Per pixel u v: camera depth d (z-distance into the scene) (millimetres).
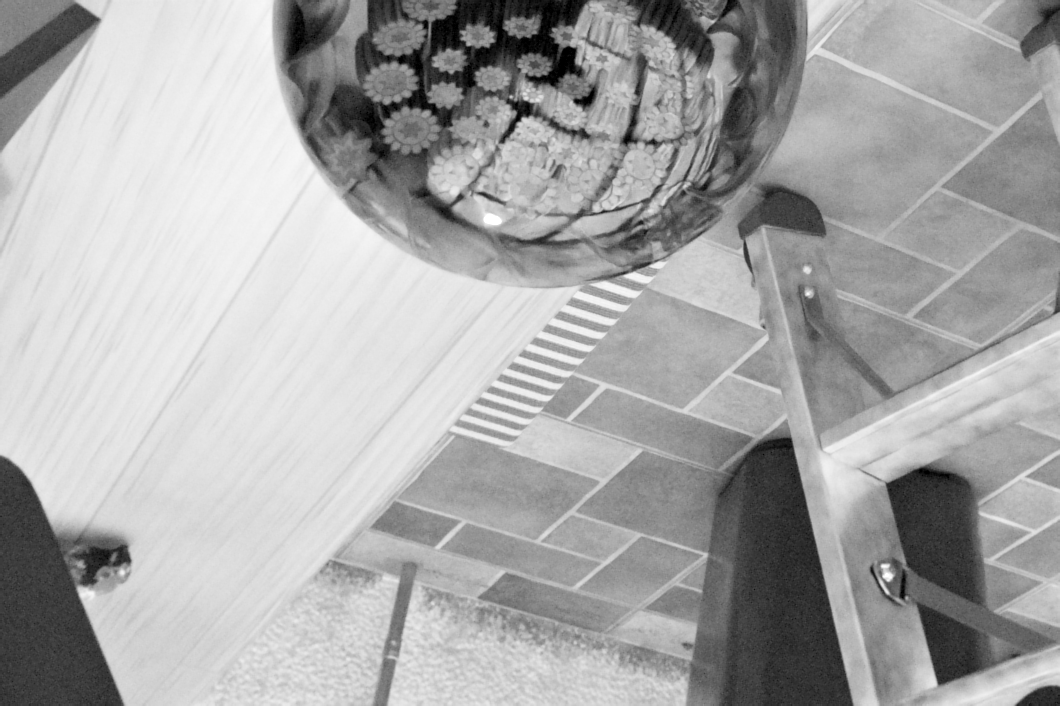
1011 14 1541
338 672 2363
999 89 1619
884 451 1573
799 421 1597
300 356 333
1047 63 1468
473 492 2281
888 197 1753
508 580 2482
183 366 337
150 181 292
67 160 288
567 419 2126
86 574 390
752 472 2113
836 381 1644
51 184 294
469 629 2504
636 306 1926
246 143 283
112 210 299
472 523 2352
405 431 353
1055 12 1536
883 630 1515
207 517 387
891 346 1965
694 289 1895
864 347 1969
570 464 2210
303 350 331
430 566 2458
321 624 2390
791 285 1670
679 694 2625
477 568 2456
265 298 318
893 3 1537
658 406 2090
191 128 280
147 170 290
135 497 381
